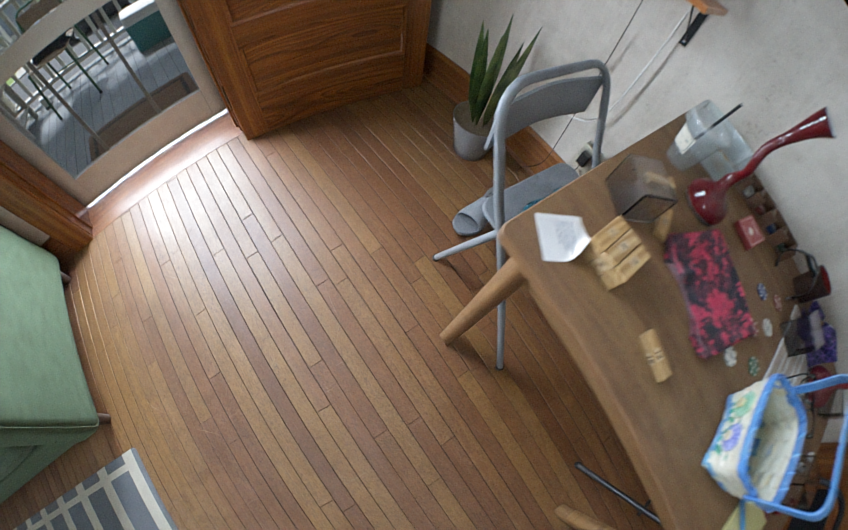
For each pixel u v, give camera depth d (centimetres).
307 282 121.4
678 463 35.0
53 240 113.6
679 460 35.1
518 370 111.9
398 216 126.6
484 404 109.7
